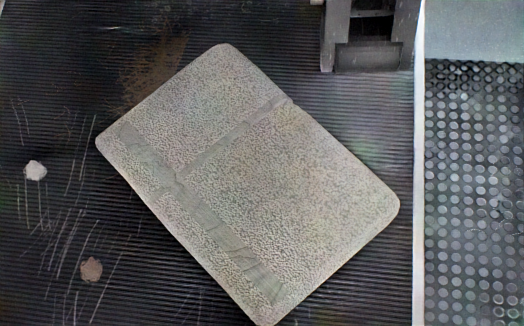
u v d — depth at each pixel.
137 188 0.834
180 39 0.985
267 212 0.792
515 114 1.732
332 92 0.915
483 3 1.894
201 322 0.804
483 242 1.601
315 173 0.804
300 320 0.790
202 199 0.808
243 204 0.799
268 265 0.764
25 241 0.878
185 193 0.815
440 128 1.742
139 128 0.864
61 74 0.986
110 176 0.903
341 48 0.704
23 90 0.982
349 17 0.674
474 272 1.574
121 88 0.962
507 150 1.693
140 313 0.818
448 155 1.707
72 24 1.023
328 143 0.823
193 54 0.971
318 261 0.761
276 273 0.759
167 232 0.858
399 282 0.794
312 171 0.806
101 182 0.901
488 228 1.614
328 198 0.790
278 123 0.842
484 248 1.595
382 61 0.705
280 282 0.754
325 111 0.904
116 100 0.954
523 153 1.684
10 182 0.919
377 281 0.798
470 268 1.579
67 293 0.841
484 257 1.586
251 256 0.771
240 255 0.772
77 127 0.943
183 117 0.862
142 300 0.824
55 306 0.835
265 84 0.869
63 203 0.895
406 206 0.833
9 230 0.888
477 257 1.588
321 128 0.840
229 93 0.868
